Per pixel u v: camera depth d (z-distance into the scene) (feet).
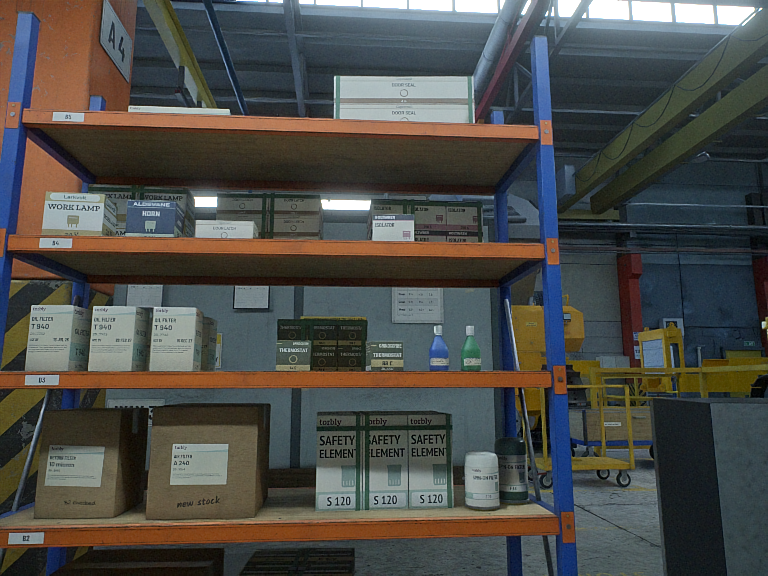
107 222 5.171
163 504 4.673
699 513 4.682
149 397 11.440
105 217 5.113
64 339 4.798
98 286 7.267
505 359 6.451
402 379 4.837
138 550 5.523
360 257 5.054
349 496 5.005
